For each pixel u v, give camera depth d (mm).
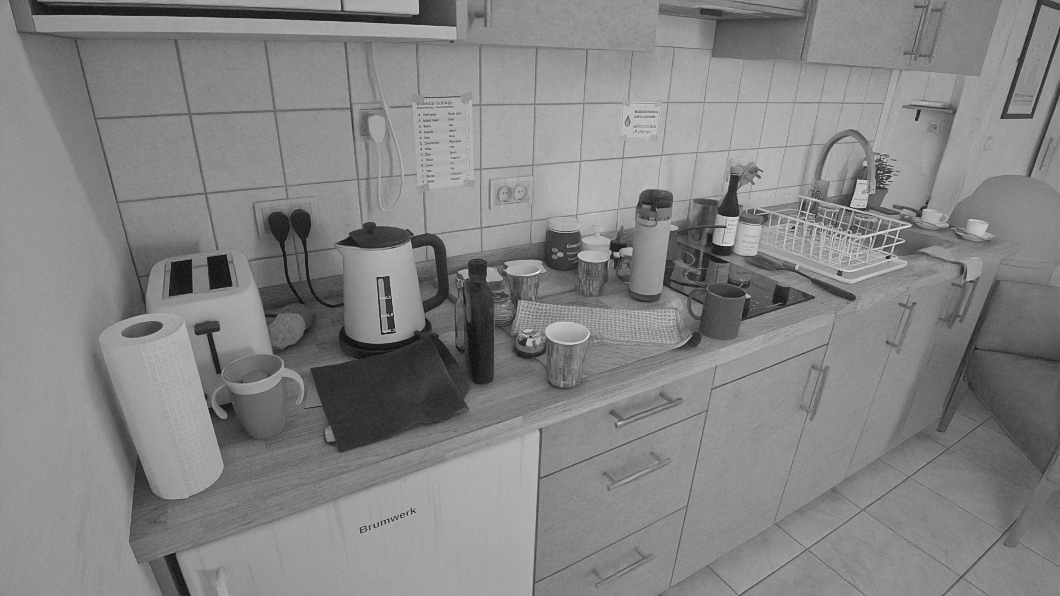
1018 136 3000
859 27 1399
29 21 569
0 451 358
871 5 1392
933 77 3074
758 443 1409
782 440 1478
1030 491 1957
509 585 1034
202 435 673
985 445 2209
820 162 1976
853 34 1397
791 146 1941
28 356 443
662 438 1163
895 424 1934
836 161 2120
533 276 1156
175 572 721
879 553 1699
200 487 684
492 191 1370
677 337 1088
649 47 1082
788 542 1740
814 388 1461
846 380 1554
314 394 893
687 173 1715
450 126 1260
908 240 1939
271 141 1079
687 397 1154
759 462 1455
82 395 564
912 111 3210
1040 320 1932
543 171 1438
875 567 1649
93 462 551
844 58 1413
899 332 1632
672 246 1523
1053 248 2108
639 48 1070
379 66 1132
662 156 1635
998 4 1738
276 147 1088
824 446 1653
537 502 1033
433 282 1354
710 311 1104
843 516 1845
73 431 512
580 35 994
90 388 597
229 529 669
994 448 2191
